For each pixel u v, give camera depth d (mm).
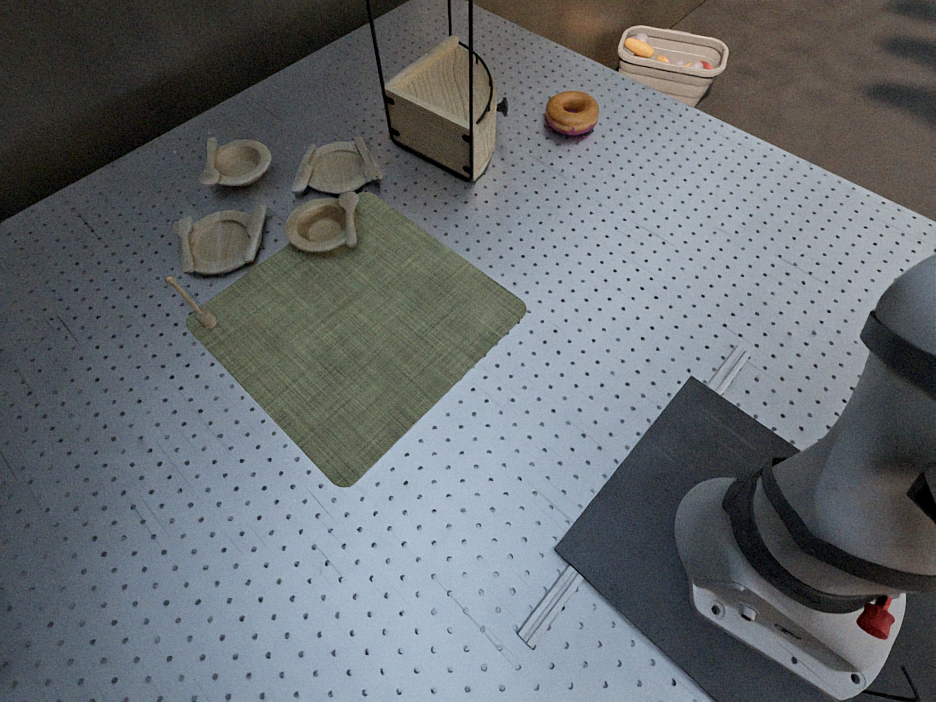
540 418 631
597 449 621
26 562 557
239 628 520
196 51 967
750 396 640
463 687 491
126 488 596
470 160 796
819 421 622
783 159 861
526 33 1074
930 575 308
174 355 688
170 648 512
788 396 639
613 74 997
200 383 665
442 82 843
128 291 745
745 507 418
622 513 546
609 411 634
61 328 714
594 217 801
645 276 740
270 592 537
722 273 740
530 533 562
